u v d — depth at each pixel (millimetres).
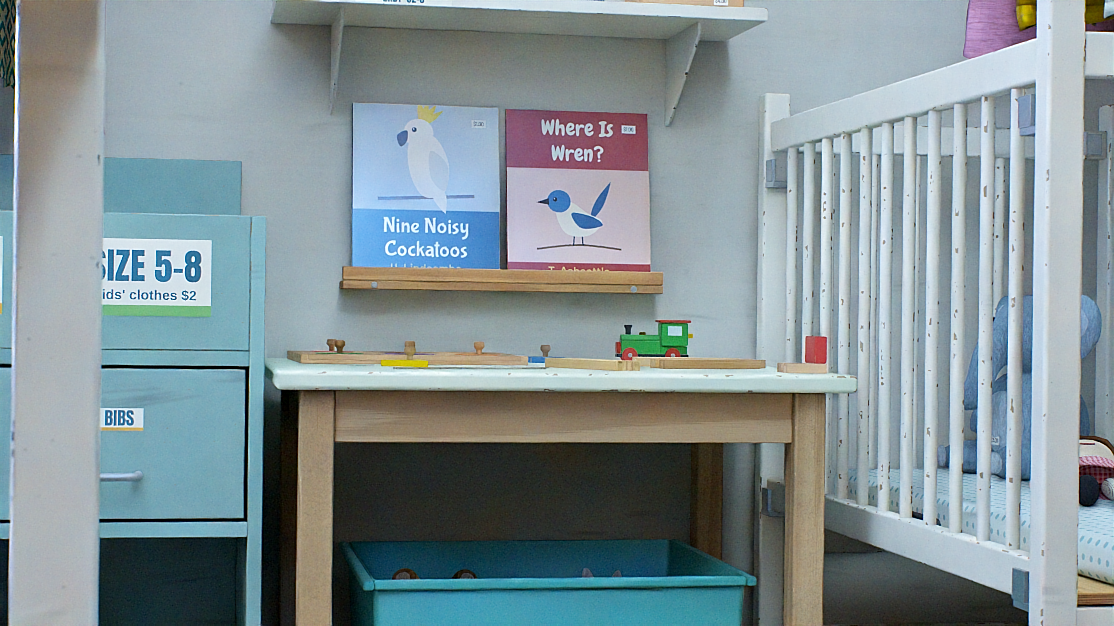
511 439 2307
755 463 2875
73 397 929
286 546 2706
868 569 2967
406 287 2772
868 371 2467
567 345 2878
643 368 2503
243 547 2421
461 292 2849
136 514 2264
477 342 2600
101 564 2725
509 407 2306
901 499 2318
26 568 926
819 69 2946
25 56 924
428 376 2248
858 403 2469
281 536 2705
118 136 2757
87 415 930
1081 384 3029
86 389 930
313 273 2809
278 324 2800
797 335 2943
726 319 2923
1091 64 1917
